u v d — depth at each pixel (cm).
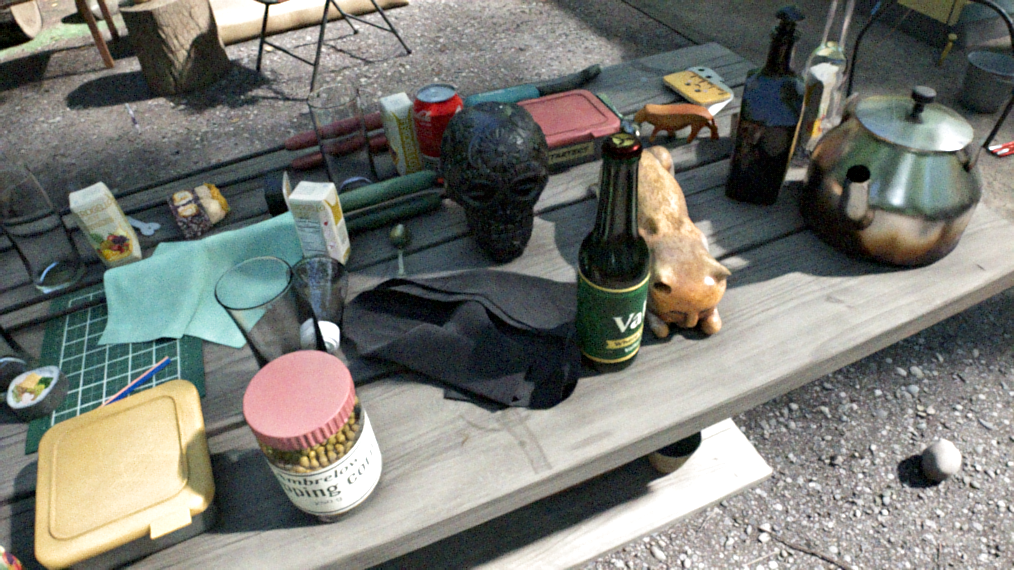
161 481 47.0
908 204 61.2
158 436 50.1
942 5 265.8
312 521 49.7
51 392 58.5
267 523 49.8
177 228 80.5
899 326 61.0
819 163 68.1
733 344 60.2
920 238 63.0
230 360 63.0
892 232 63.4
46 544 43.4
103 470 48.0
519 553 88.6
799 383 59.6
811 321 61.6
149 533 45.0
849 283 65.1
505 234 68.0
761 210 75.0
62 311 68.0
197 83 287.3
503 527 91.7
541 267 70.1
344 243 70.5
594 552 88.0
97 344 65.3
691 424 55.8
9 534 49.8
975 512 118.6
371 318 65.6
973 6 260.1
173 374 61.7
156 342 65.1
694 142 87.1
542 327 62.3
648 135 89.2
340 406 42.9
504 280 66.2
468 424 55.7
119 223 71.8
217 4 341.9
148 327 66.6
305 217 66.2
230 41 325.9
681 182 80.3
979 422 133.8
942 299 62.4
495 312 62.3
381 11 276.5
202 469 47.6
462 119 65.4
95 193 69.3
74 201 68.5
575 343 56.6
